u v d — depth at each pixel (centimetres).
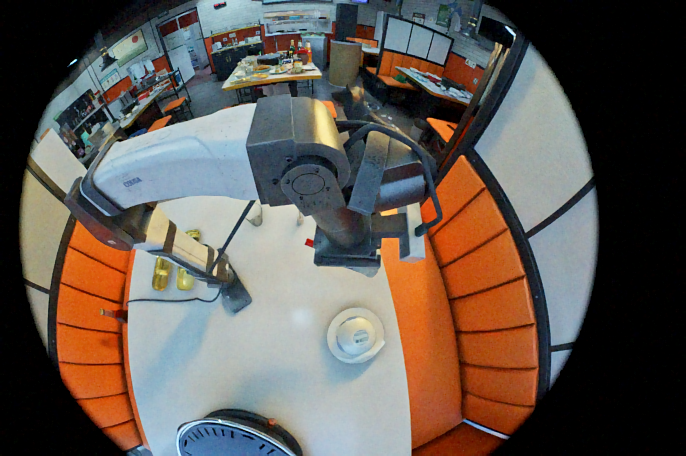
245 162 10.1
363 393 34.7
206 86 330.2
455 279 68.5
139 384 29.9
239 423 24.4
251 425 25.0
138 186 10.9
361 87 104.6
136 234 16.5
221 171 10.6
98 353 37.7
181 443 17.0
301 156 10.4
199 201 63.3
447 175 69.1
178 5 131.0
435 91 133.7
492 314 44.0
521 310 30.9
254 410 32.2
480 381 39.3
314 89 271.0
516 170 35.1
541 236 27.7
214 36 244.4
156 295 46.1
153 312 43.3
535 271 29.1
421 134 175.8
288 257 53.2
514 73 19.6
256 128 9.7
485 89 73.0
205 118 10.7
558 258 20.2
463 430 31.7
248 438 21.6
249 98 260.2
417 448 35.6
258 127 9.8
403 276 78.2
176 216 60.4
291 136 9.1
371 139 13.9
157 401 28.4
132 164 9.1
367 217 25.7
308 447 26.4
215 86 319.4
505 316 37.4
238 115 10.7
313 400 34.3
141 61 374.4
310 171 10.5
